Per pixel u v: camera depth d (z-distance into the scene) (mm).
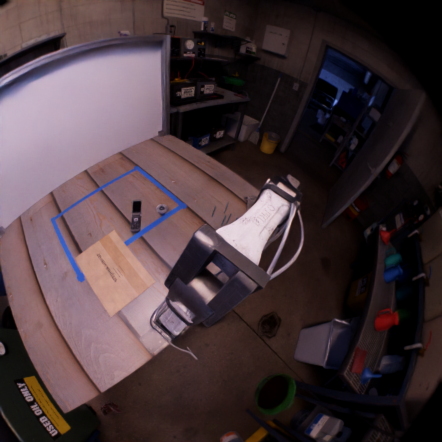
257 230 206
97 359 493
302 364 1043
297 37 721
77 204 796
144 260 669
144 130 995
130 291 608
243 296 174
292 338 1162
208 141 1960
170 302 286
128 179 874
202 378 1052
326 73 4987
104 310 576
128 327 553
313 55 810
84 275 628
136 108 825
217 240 188
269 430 548
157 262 666
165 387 1016
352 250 1569
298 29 589
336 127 2695
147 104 845
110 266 649
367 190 1460
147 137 1057
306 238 1620
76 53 361
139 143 1047
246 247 191
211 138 2017
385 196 1210
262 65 1482
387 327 446
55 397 396
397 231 866
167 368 1087
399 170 815
